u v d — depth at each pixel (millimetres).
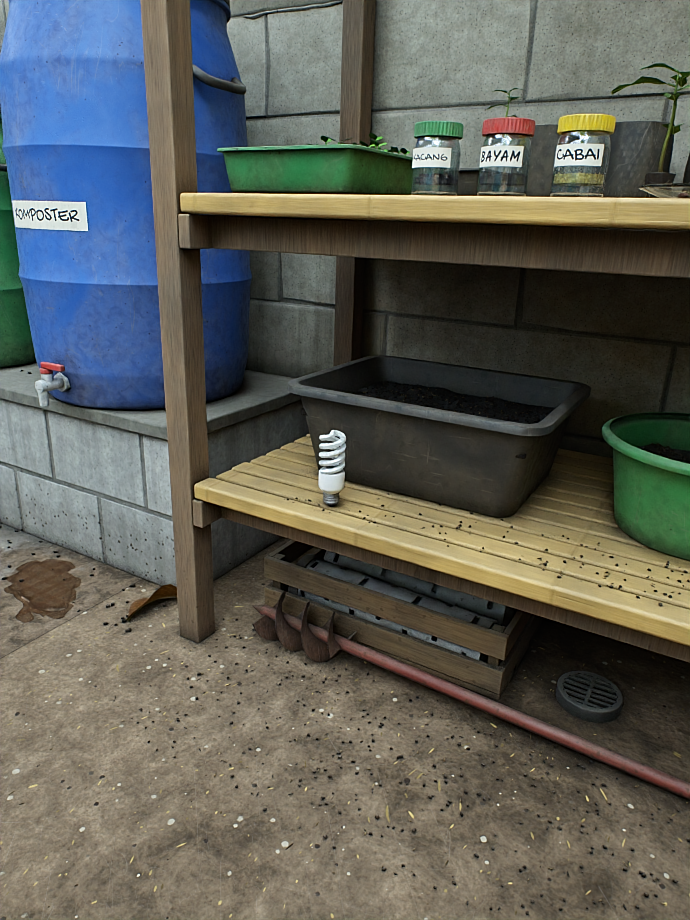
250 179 946
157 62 941
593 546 974
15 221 1325
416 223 867
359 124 1384
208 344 1389
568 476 1243
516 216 754
